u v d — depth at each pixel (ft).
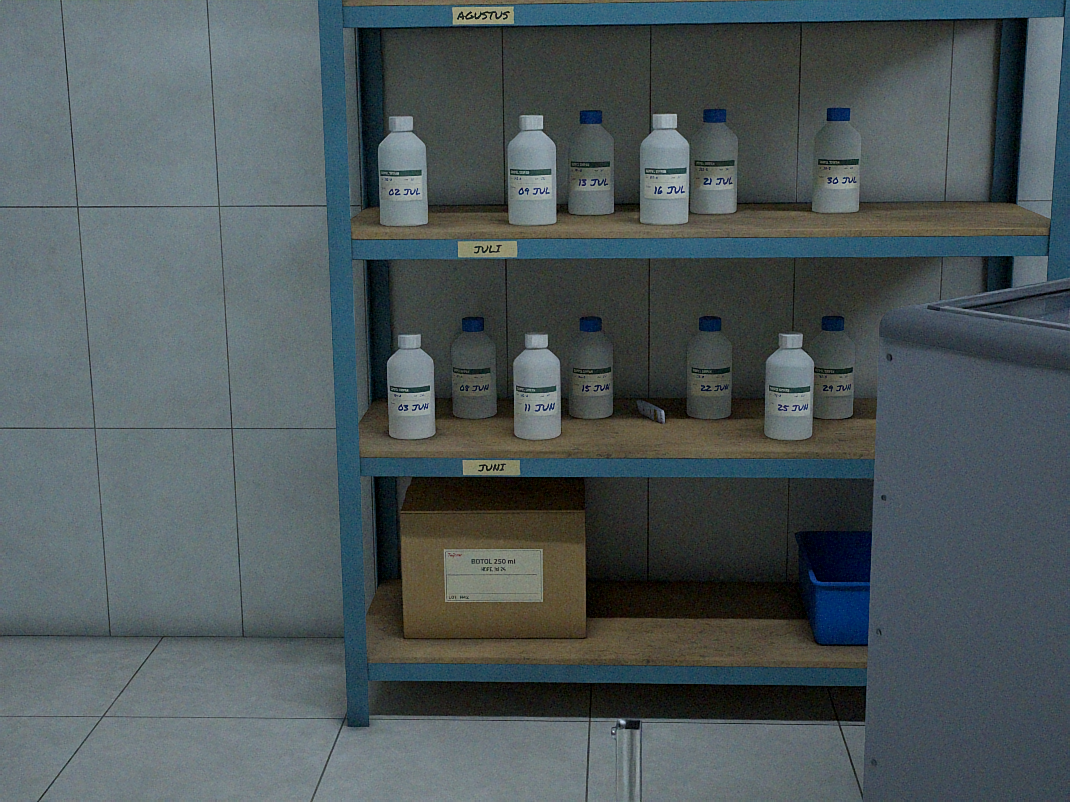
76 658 9.256
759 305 8.922
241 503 9.355
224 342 9.140
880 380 5.705
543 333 8.108
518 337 9.039
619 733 4.998
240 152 8.888
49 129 8.918
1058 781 5.352
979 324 5.355
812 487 9.144
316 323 9.085
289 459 9.278
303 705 8.557
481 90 8.738
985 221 7.802
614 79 8.685
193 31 8.752
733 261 8.874
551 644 8.328
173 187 8.953
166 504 9.382
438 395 9.142
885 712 5.925
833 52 8.591
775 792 7.516
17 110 8.904
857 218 8.005
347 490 7.994
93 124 8.898
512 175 7.853
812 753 7.918
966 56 8.558
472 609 8.376
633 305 8.961
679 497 9.201
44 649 9.401
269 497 9.337
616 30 8.626
